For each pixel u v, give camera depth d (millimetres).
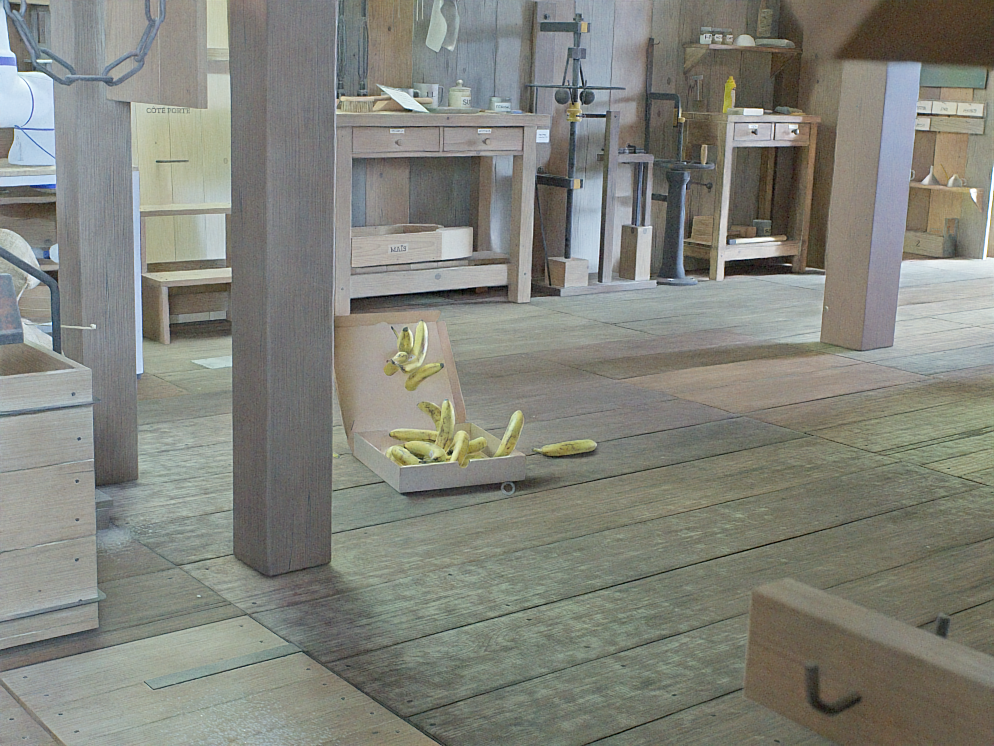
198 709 2343
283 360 2859
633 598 2906
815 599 702
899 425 4428
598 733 2312
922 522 3471
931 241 8654
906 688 644
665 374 5048
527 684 2482
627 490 3648
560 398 4625
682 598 2917
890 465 3968
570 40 6857
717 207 7262
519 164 6314
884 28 305
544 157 6860
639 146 7273
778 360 5365
